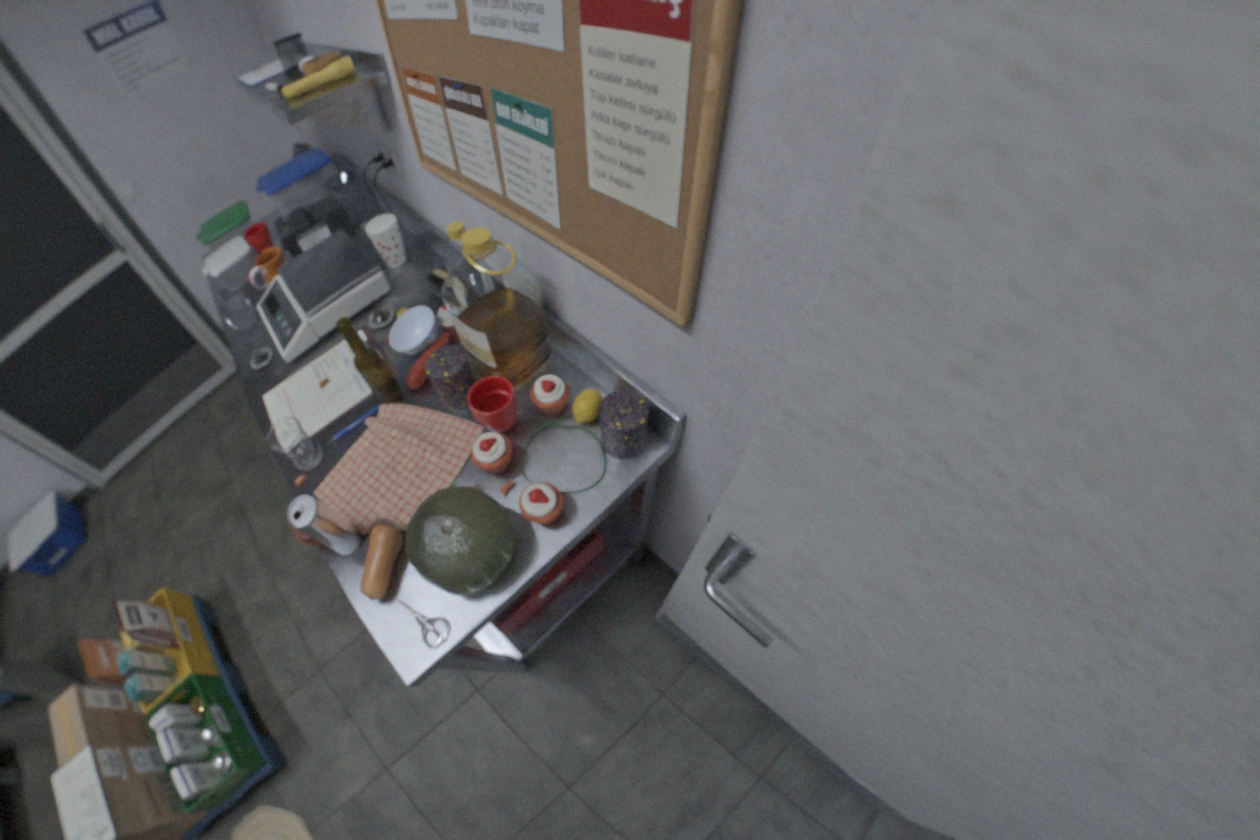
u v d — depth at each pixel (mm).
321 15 778
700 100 364
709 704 1346
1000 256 161
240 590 1441
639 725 1306
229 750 919
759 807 1150
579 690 1365
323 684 1295
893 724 573
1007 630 282
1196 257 94
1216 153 73
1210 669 144
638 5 326
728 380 647
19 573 1272
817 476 366
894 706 530
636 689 1372
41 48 640
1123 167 101
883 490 313
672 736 1287
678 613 1165
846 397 289
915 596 355
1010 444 208
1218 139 71
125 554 1441
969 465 239
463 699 1324
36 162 804
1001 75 115
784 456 385
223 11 1034
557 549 746
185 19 950
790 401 336
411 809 1099
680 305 584
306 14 831
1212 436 114
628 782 1201
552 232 696
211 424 1864
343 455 825
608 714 1324
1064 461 185
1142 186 99
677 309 594
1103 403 154
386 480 798
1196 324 105
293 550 1559
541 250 792
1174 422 127
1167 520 146
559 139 533
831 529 397
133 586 1369
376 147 1043
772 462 405
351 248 1044
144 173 1177
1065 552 209
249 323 1030
